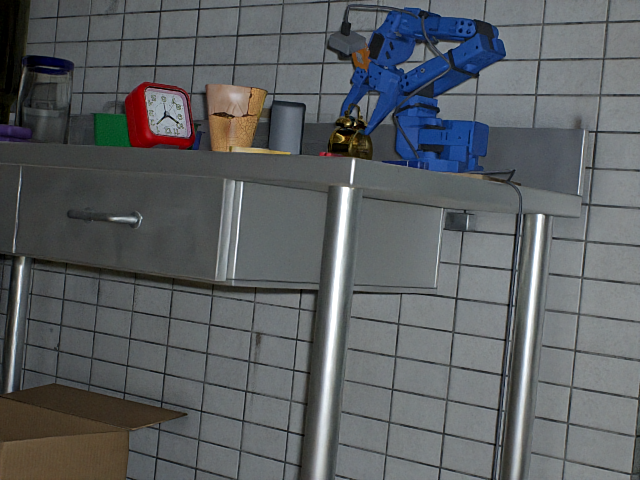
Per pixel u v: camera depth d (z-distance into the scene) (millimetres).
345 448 1952
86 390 2354
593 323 1691
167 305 2226
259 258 1502
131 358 2279
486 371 1795
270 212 1511
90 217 1553
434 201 1563
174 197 1515
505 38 1806
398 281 1721
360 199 1356
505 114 1799
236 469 2097
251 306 2096
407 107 1664
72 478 1978
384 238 1689
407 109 1665
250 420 2083
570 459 1702
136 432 2260
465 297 1825
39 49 2504
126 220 1539
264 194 1500
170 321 2219
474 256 1819
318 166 1337
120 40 2347
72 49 2437
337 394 1351
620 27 1690
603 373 1678
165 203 1524
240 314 2111
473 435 1803
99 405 2226
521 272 1681
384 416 1907
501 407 1523
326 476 1349
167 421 2210
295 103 1606
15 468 1887
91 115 2389
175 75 2246
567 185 1692
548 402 1729
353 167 1308
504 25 1808
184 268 1497
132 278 2289
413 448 1869
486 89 1822
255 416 2076
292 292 2039
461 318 1827
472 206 1619
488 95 1819
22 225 1703
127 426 2088
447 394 1836
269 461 2051
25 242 1697
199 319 2173
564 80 1740
